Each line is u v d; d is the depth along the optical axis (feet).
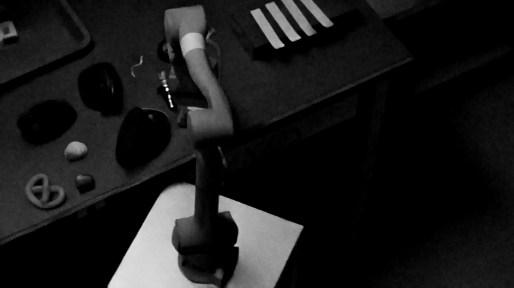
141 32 9.893
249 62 9.764
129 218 11.389
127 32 9.887
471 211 12.091
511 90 12.968
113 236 11.273
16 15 9.935
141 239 9.010
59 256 11.129
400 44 9.936
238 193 11.027
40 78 9.591
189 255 8.662
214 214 8.380
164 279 8.832
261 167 10.851
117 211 11.426
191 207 9.183
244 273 8.887
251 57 9.759
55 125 9.202
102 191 9.029
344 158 12.368
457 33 12.755
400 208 12.078
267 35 9.656
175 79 8.680
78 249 11.179
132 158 9.204
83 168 9.135
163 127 9.235
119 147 9.162
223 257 8.855
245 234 9.072
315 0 9.886
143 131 9.066
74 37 9.819
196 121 7.596
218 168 7.966
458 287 11.603
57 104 9.190
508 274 11.703
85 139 9.283
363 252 11.780
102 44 9.807
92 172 9.119
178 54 8.182
